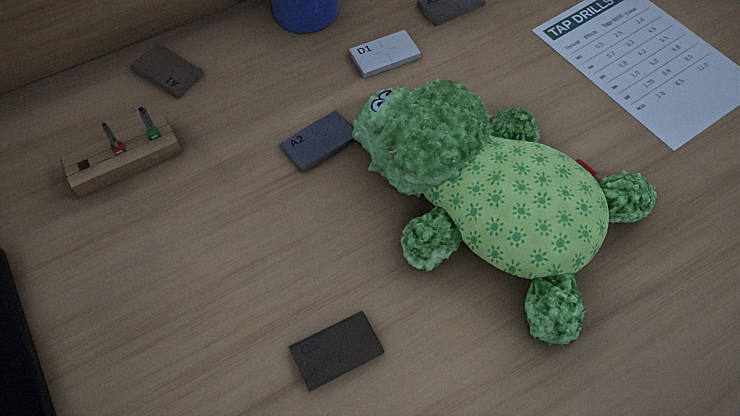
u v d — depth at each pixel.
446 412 0.496
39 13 0.619
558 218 0.514
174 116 0.651
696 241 0.572
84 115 0.653
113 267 0.563
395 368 0.514
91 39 0.672
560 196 0.522
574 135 0.635
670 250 0.567
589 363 0.515
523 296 0.546
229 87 0.671
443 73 0.679
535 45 0.700
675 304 0.541
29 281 0.556
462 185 0.542
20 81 0.667
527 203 0.518
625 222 0.564
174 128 0.643
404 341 0.526
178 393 0.505
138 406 0.500
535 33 0.709
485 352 0.520
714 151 0.623
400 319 0.536
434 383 0.507
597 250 0.531
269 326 0.533
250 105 0.658
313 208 0.593
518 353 0.520
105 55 0.697
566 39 0.703
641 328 0.530
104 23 0.665
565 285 0.511
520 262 0.515
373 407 0.498
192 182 0.609
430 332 0.529
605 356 0.518
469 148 0.546
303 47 0.701
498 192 0.527
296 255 0.568
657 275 0.555
